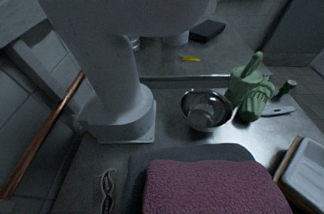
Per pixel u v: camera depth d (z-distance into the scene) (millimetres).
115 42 161
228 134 297
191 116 326
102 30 134
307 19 1575
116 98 206
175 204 124
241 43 570
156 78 441
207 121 316
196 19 117
